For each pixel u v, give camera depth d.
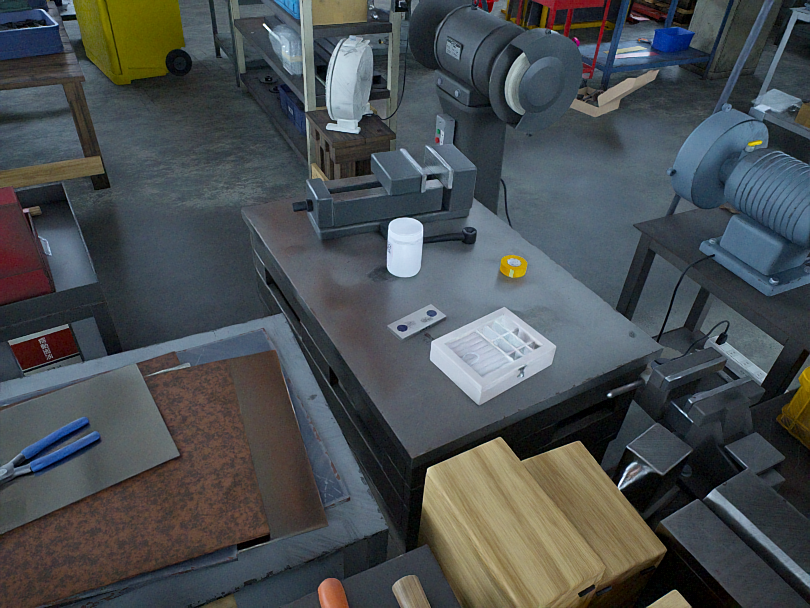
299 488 0.886
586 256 3.059
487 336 1.273
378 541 1.800
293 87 3.305
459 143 2.733
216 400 0.984
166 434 0.923
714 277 1.541
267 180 3.509
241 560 0.813
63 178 3.174
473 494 0.822
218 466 0.887
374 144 2.955
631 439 2.153
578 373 1.214
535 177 3.717
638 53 5.181
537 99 2.317
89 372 1.064
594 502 0.900
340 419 1.405
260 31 4.034
